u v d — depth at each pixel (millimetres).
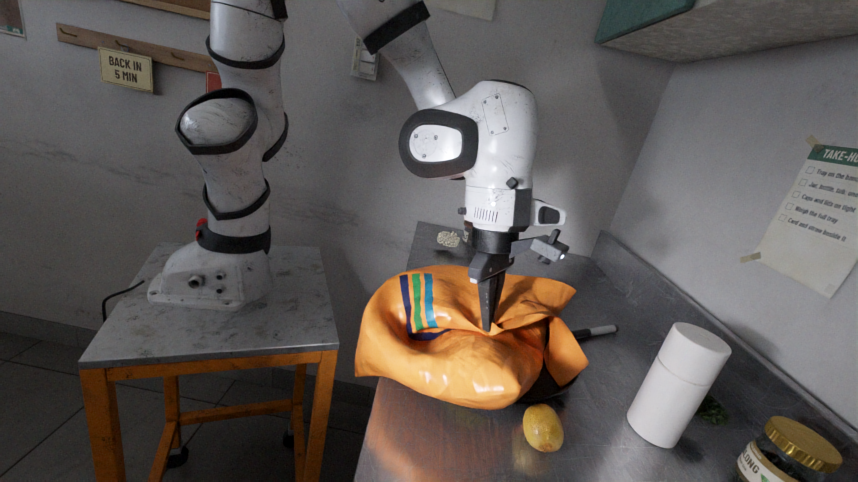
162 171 1201
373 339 473
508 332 546
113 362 542
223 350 599
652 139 1044
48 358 1390
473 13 992
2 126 1181
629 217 1076
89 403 554
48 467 1056
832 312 518
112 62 1059
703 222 790
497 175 439
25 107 1156
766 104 696
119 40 1057
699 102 882
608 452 465
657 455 477
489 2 981
